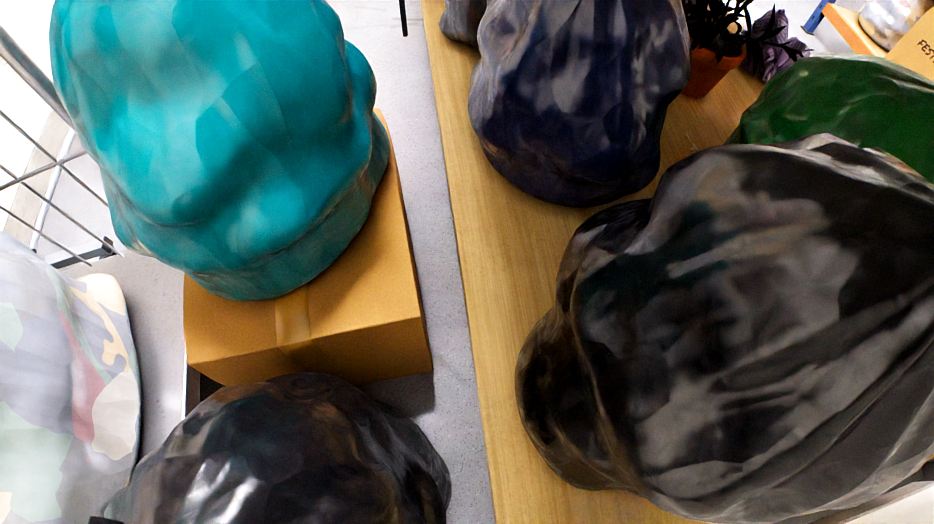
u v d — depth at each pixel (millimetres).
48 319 365
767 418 195
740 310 191
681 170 236
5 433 305
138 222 305
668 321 246
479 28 438
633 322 272
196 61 212
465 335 777
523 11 369
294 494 258
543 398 430
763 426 197
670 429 253
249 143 272
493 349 562
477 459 723
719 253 200
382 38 1001
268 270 417
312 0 260
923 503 546
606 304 294
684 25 355
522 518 509
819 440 169
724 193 199
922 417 153
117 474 484
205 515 213
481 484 713
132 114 219
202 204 279
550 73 391
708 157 214
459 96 680
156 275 625
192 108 233
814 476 198
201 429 267
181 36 193
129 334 560
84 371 430
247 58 228
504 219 612
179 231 312
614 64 369
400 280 508
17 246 377
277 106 262
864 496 212
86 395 431
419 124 908
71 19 157
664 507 287
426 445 588
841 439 171
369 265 513
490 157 598
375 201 538
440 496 504
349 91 315
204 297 503
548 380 419
